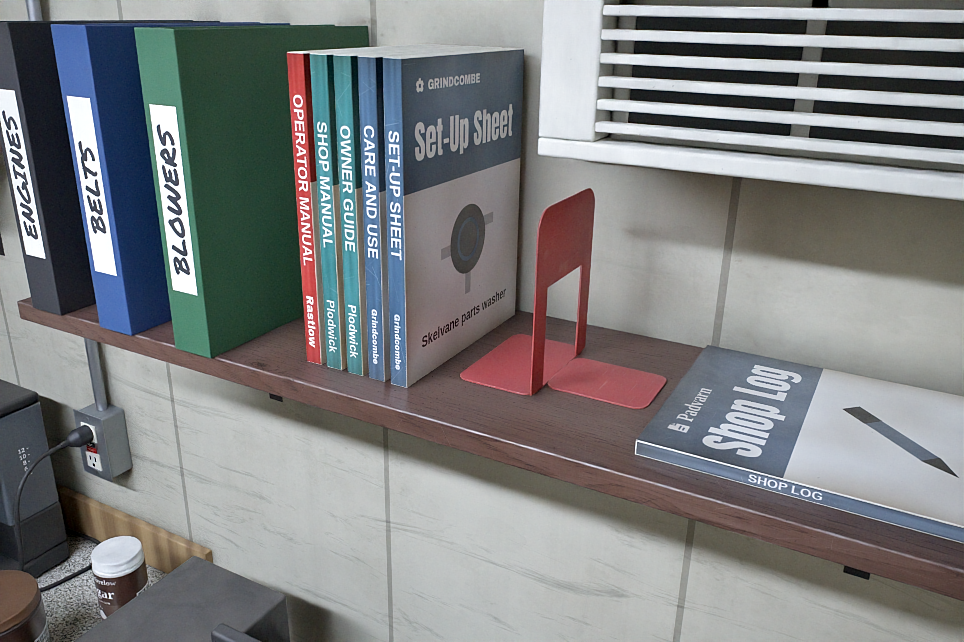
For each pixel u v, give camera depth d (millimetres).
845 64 503
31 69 788
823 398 685
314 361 762
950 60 498
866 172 515
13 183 833
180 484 1326
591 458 610
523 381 730
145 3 1035
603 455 614
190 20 997
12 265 1365
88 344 1285
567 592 1000
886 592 802
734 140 548
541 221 651
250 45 738
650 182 788
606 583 966
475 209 765
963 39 471
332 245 707
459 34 838
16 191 835
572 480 614
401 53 671
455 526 1057
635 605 955
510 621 1062
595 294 855
